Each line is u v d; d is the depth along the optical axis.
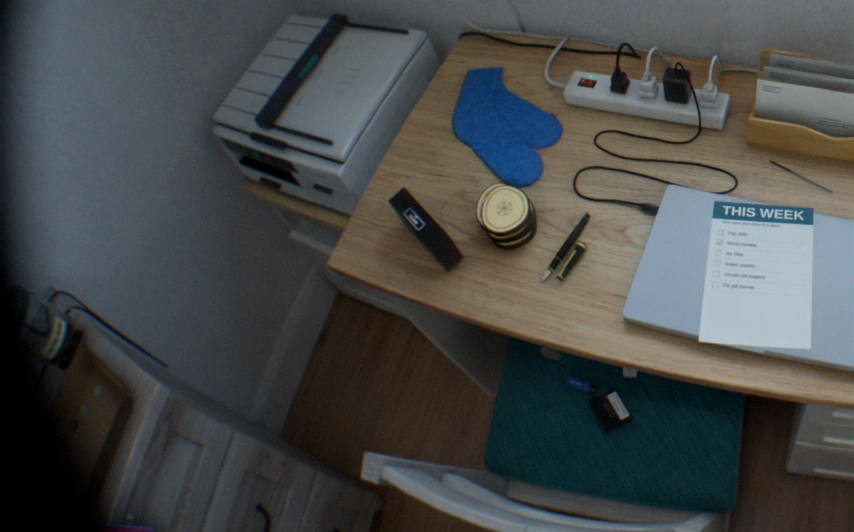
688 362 0.769
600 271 0.840
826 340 0.788
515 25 1.146
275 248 1.203
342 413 1.237
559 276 0.814
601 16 1.103
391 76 1.018
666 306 0.798
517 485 0.903
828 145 0.983
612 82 0.995
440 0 1.118
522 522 0.546
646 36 1.126
